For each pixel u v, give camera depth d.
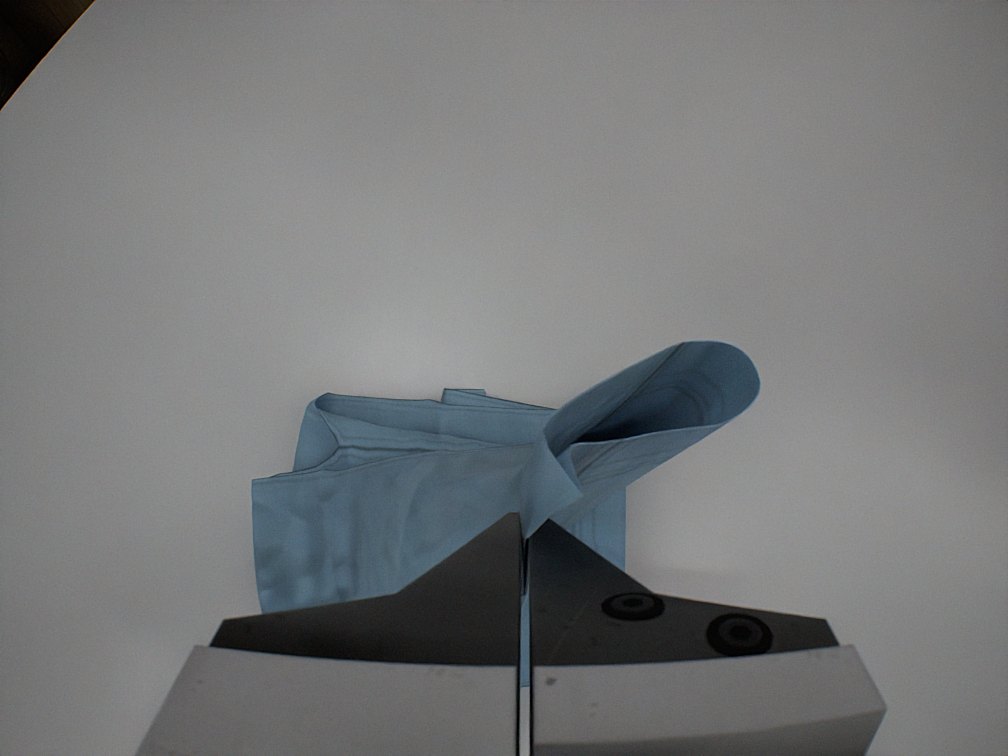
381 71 0.387
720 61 0.387
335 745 0.059
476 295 0.344
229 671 0.067
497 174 0.364
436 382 0.332
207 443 0.324
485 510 0.158
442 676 0.068
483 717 0.063
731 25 0.397
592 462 0.143
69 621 0.297
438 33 0.395
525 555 0.117
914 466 0.315
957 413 0.322
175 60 0.398
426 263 0.350
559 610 0.086
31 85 0.401
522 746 0.282
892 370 0.329
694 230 0.353
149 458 0.322
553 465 0.114
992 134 0.375
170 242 0.357
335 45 0.395
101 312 0.346
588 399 0.132
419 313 0.342
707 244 0.351
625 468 0.162
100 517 0.313
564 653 0.075
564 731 0.061
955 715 0.276
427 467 0.220
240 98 0.385
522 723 0.286
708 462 0.318
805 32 0.396
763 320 0.338
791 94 0.380
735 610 0.083
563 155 0.367
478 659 0.074
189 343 0.340
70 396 0.332
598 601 0.088
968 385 0.326
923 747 0.272
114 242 0.359
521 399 0.329
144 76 0.396
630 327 0.338
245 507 0.315
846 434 0.321
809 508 0.311
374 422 0.324
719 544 0.307
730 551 0.306
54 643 0.294
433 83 0.383
